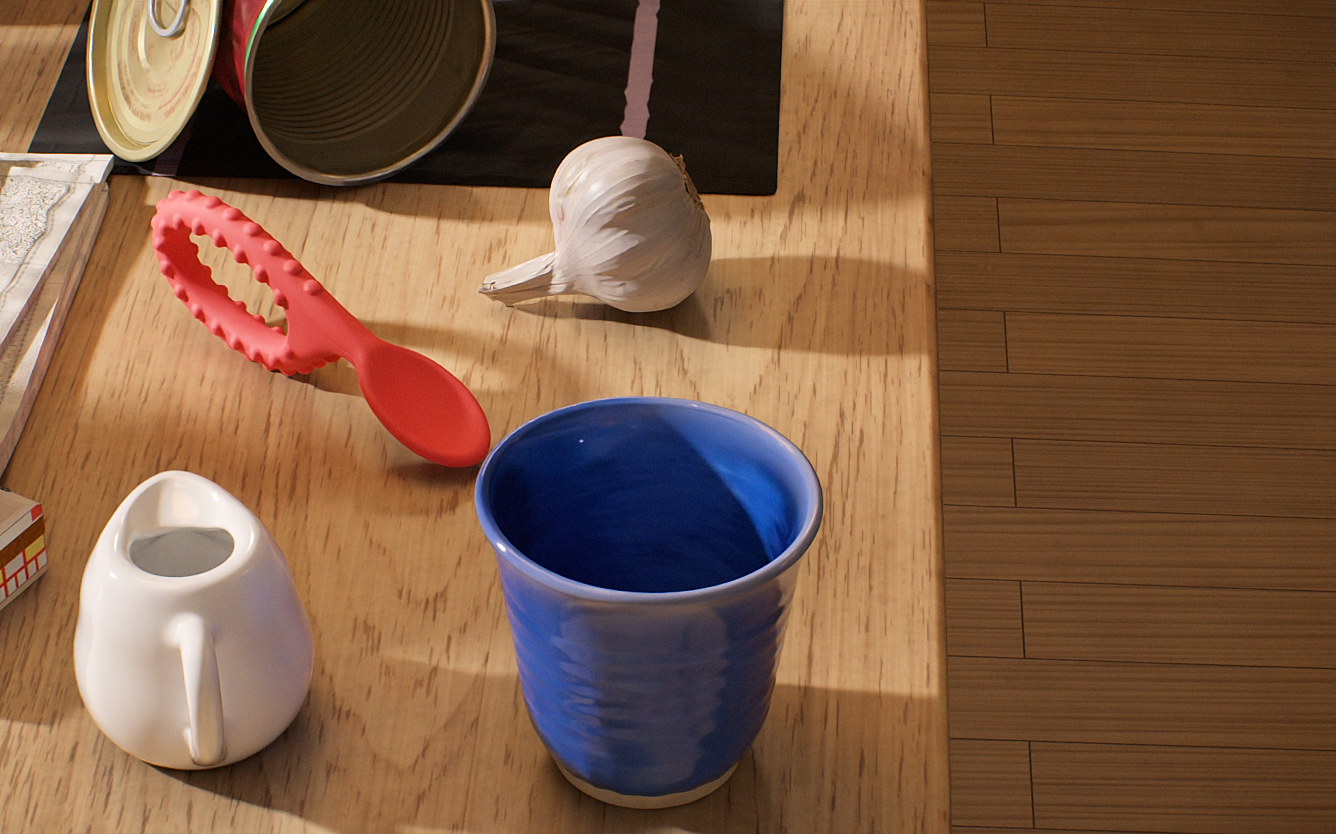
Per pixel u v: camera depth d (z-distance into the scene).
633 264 0.965
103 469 0.927
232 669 0.800
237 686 0.803
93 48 1.085
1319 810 1.832
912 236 1.034
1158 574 2.009
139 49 1.068
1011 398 2.161
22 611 0.874
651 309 0.980
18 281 0.985
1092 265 2.296
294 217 1.039
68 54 1.125
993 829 1.818
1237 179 2.395
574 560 0.828
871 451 0.939
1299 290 2.274
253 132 1.081
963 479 2.087
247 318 0.968
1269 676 1.929
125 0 1.078
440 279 1.010
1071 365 2.194
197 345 0.979
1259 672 1.932
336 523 0.908
